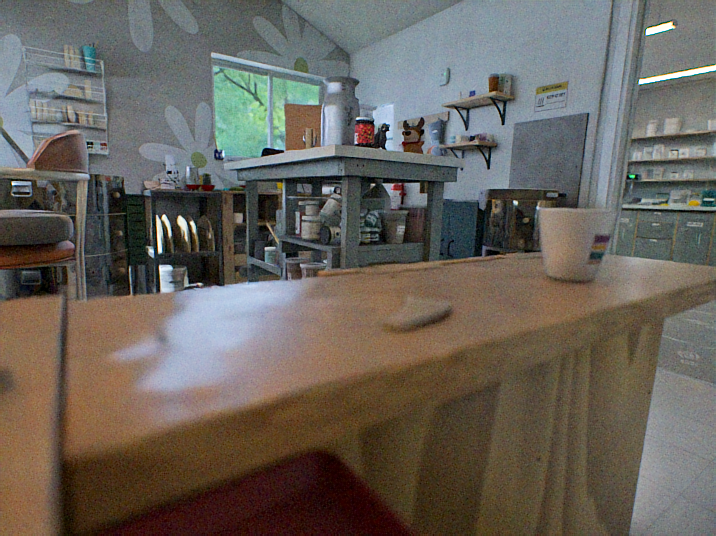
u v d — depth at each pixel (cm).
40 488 14.4
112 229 234.0
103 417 19.6
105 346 28.5
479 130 302.9
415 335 32.7
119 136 324.4
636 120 559.4
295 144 245.6
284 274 205.5
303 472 33.5
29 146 294.1
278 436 22.2
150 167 340.3
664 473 137.3
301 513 30.9
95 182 220.5
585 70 238.9
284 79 407.3
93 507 17.5
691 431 163.6
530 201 235.2
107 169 323.3
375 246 168.3
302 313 37.9
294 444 22.9
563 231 56.0
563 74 249.5
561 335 38.4
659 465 141.5
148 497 18.7
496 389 51.5
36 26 286.2
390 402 26.7
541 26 258.5
